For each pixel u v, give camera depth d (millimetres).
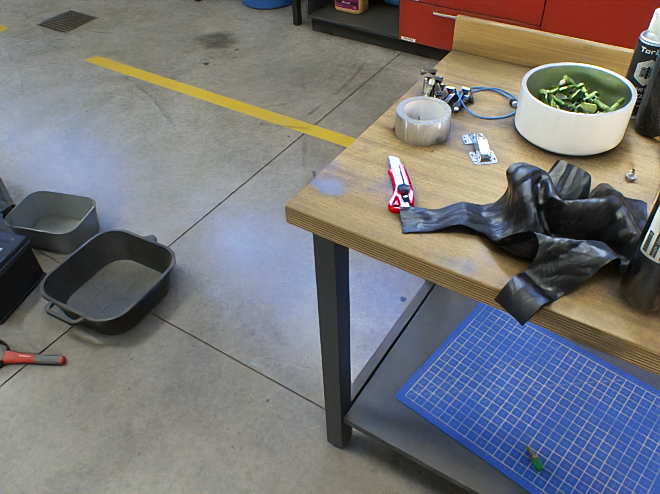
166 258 2065
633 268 787
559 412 1478
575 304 835
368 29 3334
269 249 2199
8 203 2269
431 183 1048
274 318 1956
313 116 2873
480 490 1346
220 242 2236
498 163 1085
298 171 2549
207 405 1725
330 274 1145
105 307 2009
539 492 1335
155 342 1900
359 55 3333
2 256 1938
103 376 1811
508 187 958
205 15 3821
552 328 848
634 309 824
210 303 2014
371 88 3055
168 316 1978
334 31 3517
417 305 1782
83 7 3989
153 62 3355
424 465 1405
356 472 1563
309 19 3720
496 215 970
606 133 1048
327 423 1550
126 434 1666
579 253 822
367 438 1633
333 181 1061
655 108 1082
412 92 1284
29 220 2309
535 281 857
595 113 1117
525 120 1102
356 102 2957
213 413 1706
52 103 3051
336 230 983
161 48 3485
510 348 1625
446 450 1418
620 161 1077
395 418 1485
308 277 2088
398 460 1584
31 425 1697
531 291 828
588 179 947
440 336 1667
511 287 837
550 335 1653
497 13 2863
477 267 894
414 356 1620
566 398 1507
